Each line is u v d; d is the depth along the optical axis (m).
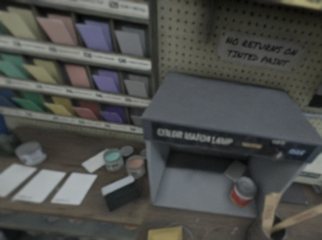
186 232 0.577
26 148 0.677
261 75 0.613
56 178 0.661
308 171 0.597
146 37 0.533
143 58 0.550
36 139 0.801
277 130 0.398
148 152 0.442
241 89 0.563
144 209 0.617
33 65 0.616
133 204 0.626
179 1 0.494
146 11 0.467
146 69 0.573
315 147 0.387
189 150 0.847
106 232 0.773
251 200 0.638
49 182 0.645
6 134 0.671
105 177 0.696
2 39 0.540
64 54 0.558
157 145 0.517
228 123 0.393
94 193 0.638
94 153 0.784
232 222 0.625
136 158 0.734
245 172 0.807
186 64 0.605
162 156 0.644
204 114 0.409
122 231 0.785
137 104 0.665
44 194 0.608
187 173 0.755
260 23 0.512
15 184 0.621
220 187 0.722
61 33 0.509
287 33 0.524
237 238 0.584
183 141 0.402
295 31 0.523
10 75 0.623
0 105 0.734
